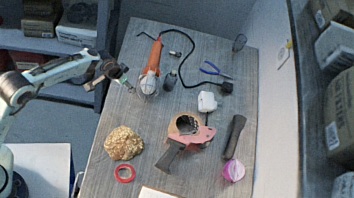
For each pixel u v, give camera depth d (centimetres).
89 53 75.9
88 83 90.2
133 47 113.7
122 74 91.0
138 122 105.7
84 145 193.8
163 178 101.4
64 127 196.1
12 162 100.1
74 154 192.1
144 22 117.4
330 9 45.6
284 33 94.2
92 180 100.1
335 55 43.3
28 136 193.5
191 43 115.9
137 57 112.5
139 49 113.6
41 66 68.5
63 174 117.6
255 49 117.6
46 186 116.2
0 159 98.5
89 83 91.3
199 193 100.8
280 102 92.7
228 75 111.9
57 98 200.9
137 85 105.3
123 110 106.6
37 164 118.0
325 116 44.5
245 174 103.3
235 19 142.6
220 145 105.4
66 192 116.0
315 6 50.4
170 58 113.3
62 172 117.7
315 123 44.9
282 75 93.4
